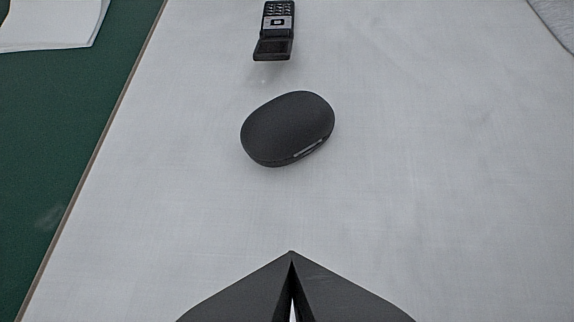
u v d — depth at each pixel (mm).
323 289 99
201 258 246
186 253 249
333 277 108
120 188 283
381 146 288
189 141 305
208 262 244
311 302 91
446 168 273
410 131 295
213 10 412
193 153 297
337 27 378
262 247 247
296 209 262
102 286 240
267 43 350
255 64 354
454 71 330
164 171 289
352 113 310
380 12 388
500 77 322
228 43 376
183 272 241
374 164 279
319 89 329
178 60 366
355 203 261
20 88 359
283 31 364
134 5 430
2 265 254
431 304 219
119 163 297
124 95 342
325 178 275
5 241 264
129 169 293
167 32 394
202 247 250
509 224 245
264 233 253
